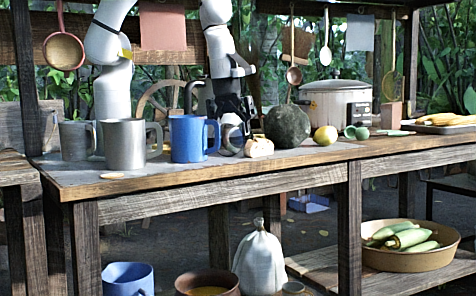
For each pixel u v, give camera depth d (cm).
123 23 156.3
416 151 152.4
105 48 119.0
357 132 148.2
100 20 118.1
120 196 104.1
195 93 344.8
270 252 152.1
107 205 102.9
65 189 95.3
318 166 132.4
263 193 123.8
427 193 226.6
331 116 160.1
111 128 109.4
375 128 183.1
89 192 97.8
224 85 122.8
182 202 112.0
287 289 146.6
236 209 362.3
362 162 140.9
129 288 116.9
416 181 443.0
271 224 176.9
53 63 134.3
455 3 1295.1
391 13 202.7
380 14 199.6
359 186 140.7
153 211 108.5
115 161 110.6
